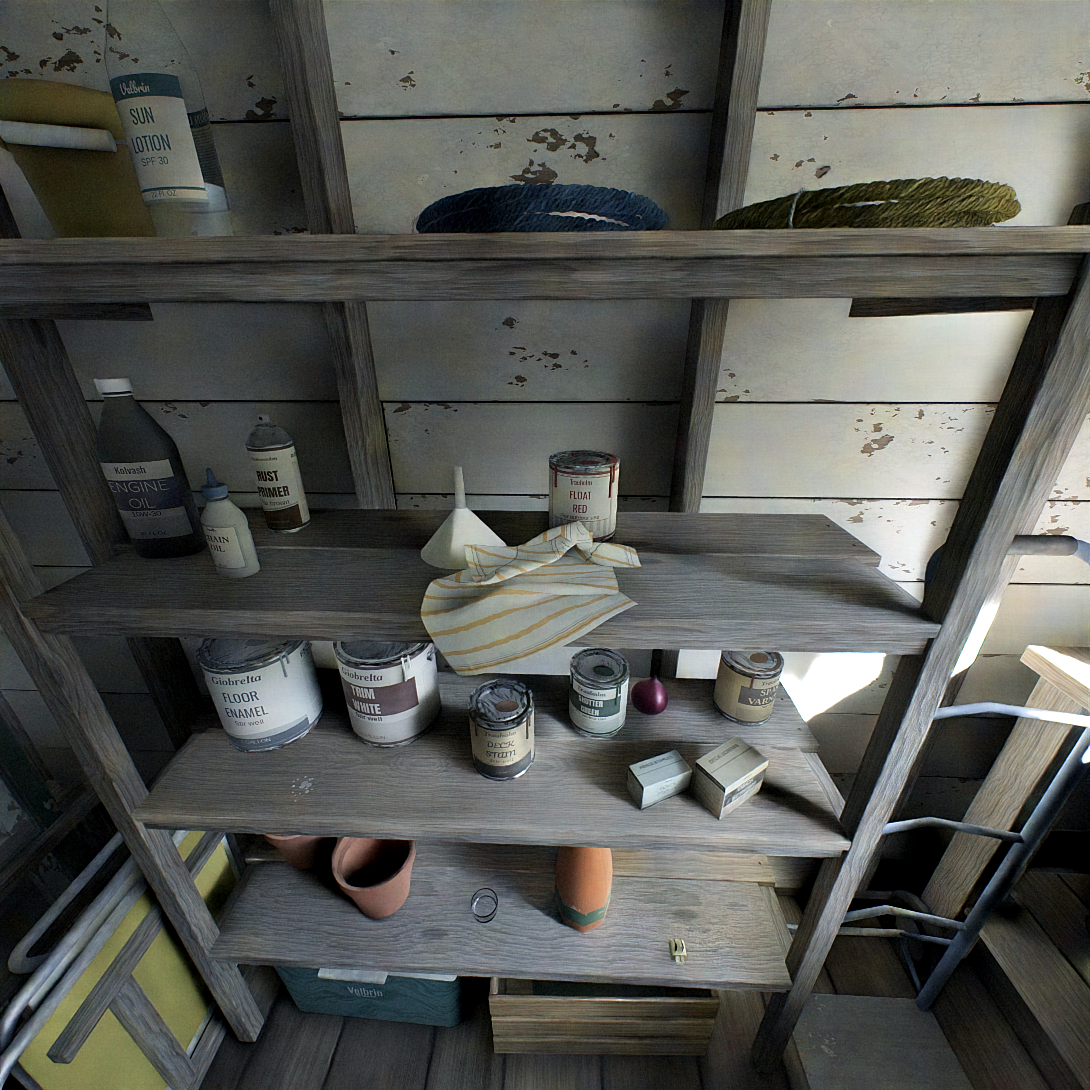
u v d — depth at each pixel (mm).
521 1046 1026
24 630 602
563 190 420
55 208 527
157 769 1366
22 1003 704
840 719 1179
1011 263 401
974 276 406
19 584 588
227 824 744
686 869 1052
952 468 910
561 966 893
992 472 479
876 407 870
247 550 638
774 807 750
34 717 1298
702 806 752
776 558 697
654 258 415
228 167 761
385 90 711
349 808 751
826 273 410
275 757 842
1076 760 774
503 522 829
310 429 931
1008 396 462
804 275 411
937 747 1203
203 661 785
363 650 819
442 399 897
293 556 709
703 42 674
